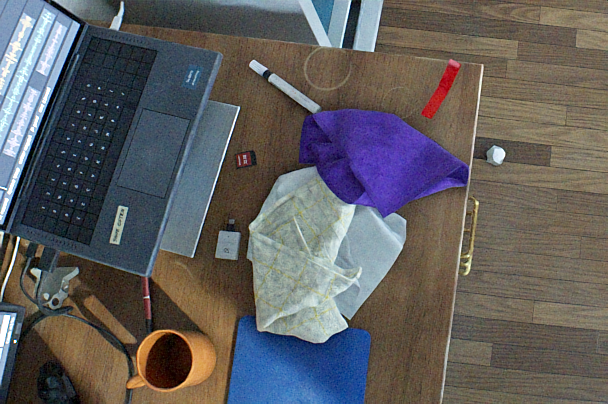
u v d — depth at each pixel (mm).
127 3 1221
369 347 929
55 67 909
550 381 1586
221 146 1032
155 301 951
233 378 910
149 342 856
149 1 1199
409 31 1922
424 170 1008
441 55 1896
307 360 921
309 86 1075
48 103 903
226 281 964
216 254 969
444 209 1005
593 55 1896
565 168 1780
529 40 1912
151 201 869
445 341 936
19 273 961
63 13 914
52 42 900
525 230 1722
